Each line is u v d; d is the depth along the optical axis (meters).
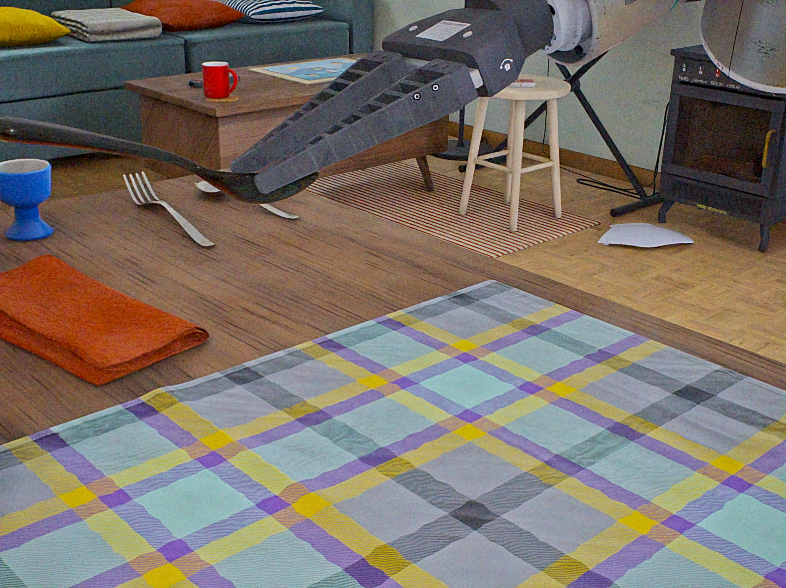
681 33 3.582
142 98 3.249
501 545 0.497
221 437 0.584
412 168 3.985
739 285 2.901
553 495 0.539
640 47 3.718
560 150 4.090
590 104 3.943
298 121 0.620
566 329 0.740
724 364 0.693
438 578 0.471
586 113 3.967
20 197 0.878
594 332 0.736
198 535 0.500
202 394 0.636
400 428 0.601
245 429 0.596
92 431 0.591
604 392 0.649
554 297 0.798
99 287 0.756
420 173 3.919
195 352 0.693
